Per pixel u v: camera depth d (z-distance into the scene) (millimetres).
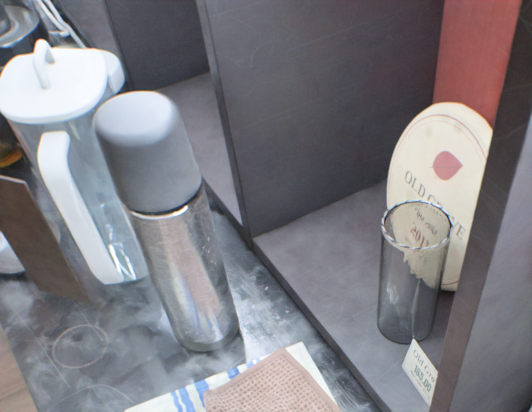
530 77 243
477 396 483
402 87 679
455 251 588
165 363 651
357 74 632
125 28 809
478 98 652
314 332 672
